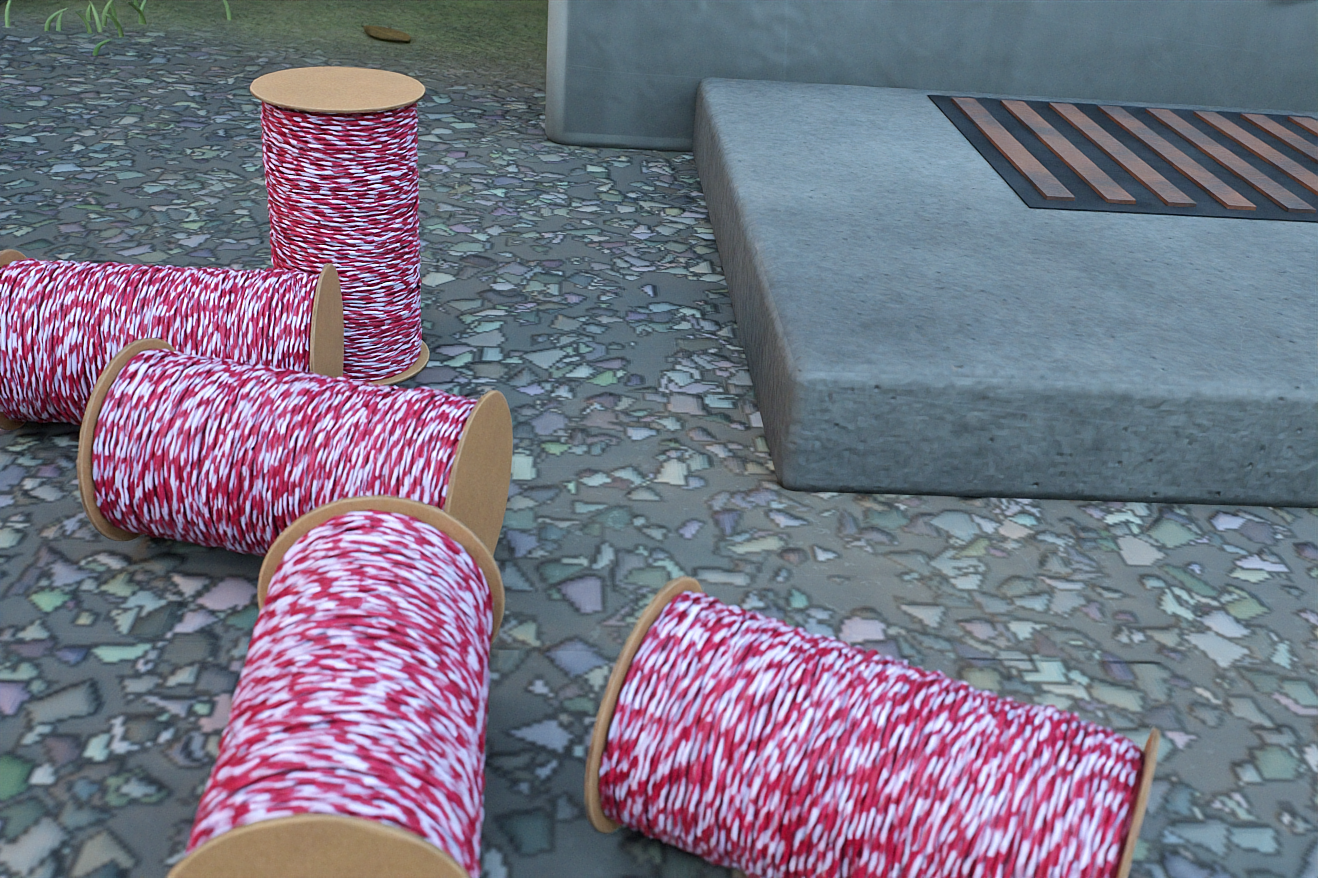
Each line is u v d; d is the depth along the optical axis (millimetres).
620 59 696
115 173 627
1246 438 407
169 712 302
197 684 311
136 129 691
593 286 545
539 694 316
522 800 285
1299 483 416
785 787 238
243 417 327
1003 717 239
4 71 772
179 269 398
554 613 345
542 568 363
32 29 867
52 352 381
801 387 391
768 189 535
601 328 508
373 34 910
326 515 286
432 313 509
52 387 383
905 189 547
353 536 278
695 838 253
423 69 846
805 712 242
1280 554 396
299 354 386
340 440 322
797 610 354
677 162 706
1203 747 316
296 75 434
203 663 318
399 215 433
